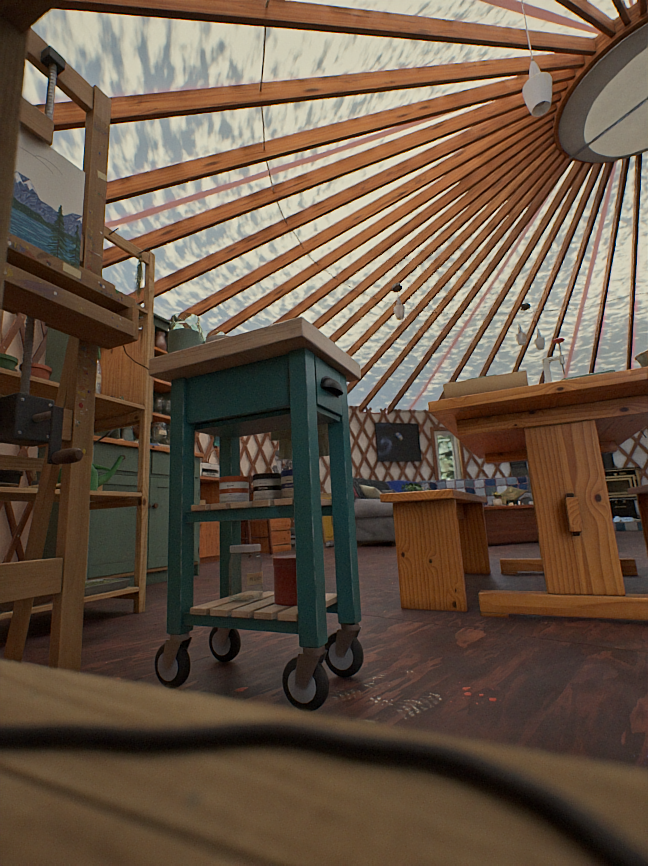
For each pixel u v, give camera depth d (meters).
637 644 1.121
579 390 1.299
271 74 2.451
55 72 0.996
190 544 1.026
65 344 2.628
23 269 0.839
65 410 0.939
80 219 0.978
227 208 3.273
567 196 4.764
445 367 6.981
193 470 1.067
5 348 2.416
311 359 0.949
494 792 0.099
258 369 0.992
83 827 0.094
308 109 2.778
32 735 0.129
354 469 7.238
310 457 0.884
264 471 6.063
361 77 2.718
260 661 1.131
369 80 2.731
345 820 0.092
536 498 1.489
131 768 0.116
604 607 1.347
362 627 1.428
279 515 0.905
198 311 4.227
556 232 5.001
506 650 1.124
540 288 5.783
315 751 0.120
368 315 5.580
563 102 3.674
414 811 0.094
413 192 3.955
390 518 5.054
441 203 4.320
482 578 2.342
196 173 2.781
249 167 3.026
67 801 0.104
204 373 1.064
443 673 0.985
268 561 3.933
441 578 1.632
